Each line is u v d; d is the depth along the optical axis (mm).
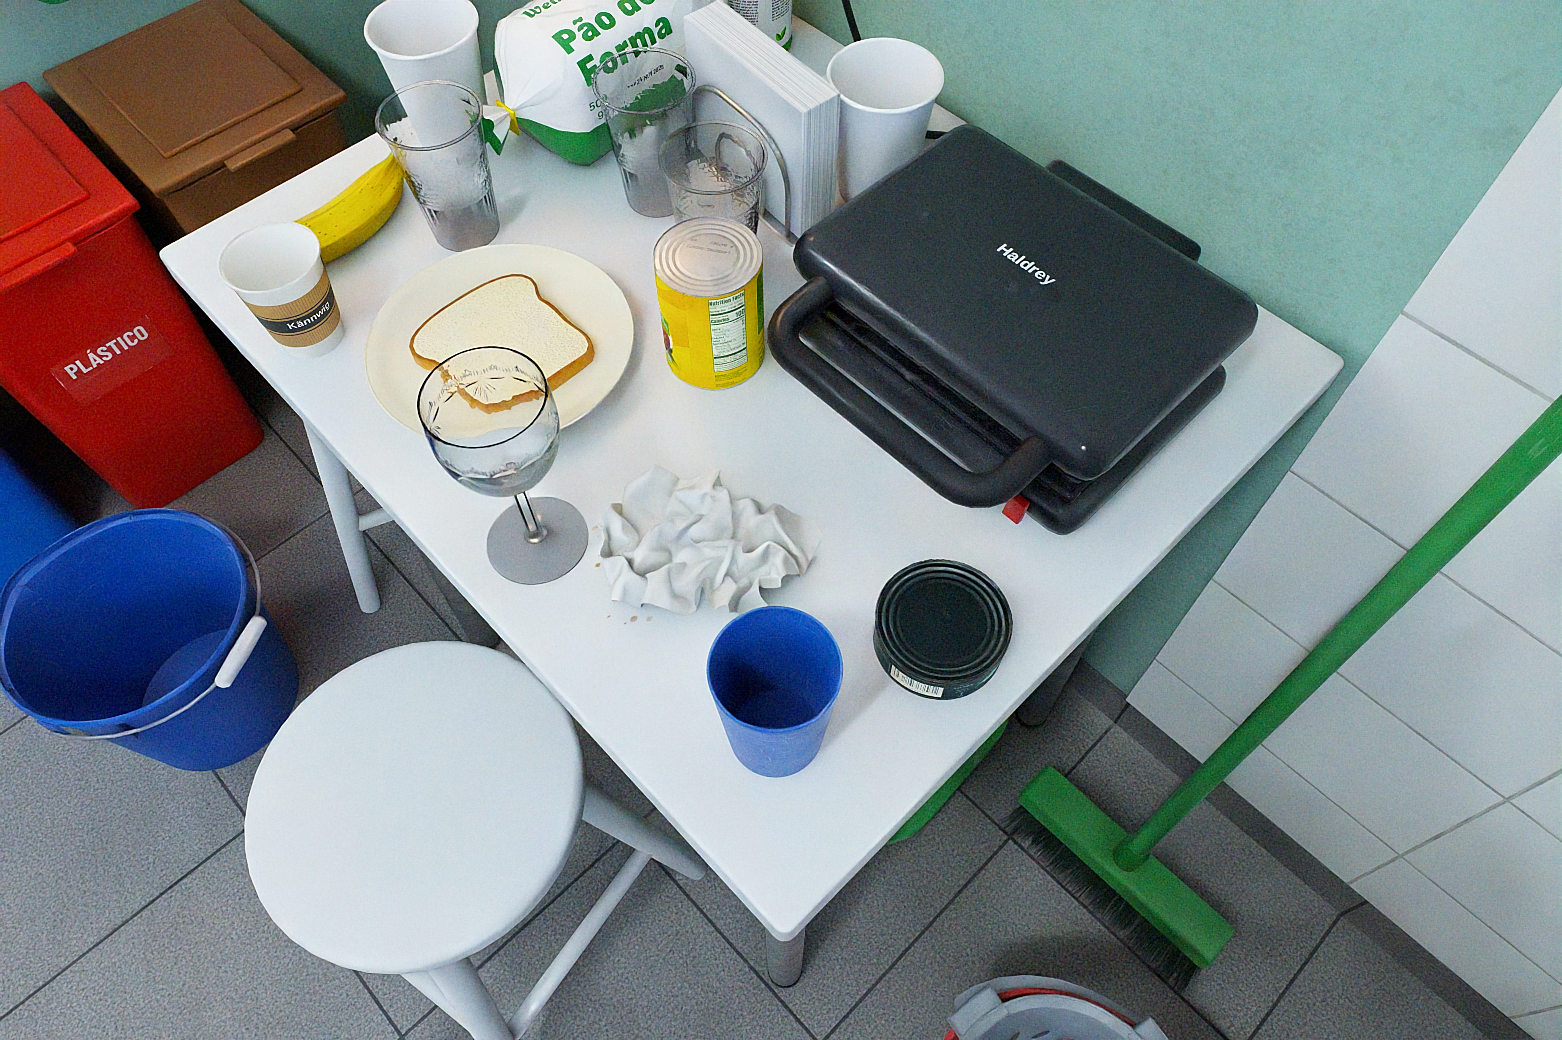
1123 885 1231
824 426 790
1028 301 707
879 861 1351
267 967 1286
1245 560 1054
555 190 920
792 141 811
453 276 850
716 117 883
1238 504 1025
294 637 1513
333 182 925
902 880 1339
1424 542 754
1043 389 669
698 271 733
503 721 977
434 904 893
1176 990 1273
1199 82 786
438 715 981
